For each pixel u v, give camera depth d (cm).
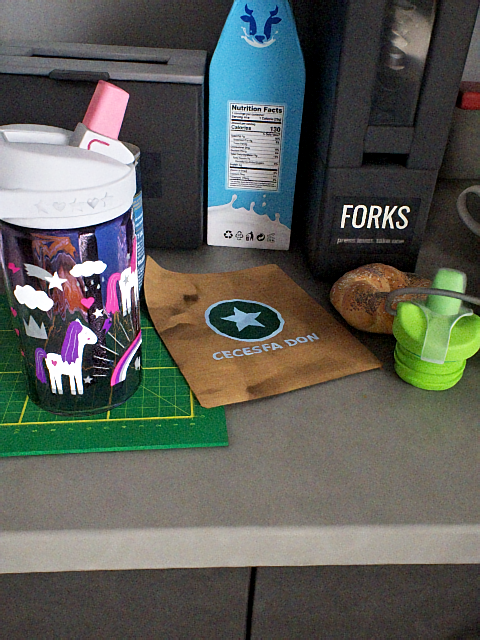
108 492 30.4
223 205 54.2
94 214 28.1
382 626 37.6
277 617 36.5
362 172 45.8
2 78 46.2
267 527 29.0
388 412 36.8
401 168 45.9
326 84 45.5
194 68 49.0
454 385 39.5
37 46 54.3
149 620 35.9
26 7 65.9
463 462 33.4
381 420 36.1
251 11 45.9
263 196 53.5
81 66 47.0
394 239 49.0
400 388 38.9
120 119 29.2
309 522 29.4
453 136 74.1
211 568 33.5
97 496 30.1
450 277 37.7
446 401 38.0
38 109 47.5
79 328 30.8
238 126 50.2
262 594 35.1
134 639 36.8
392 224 48.2
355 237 48.7
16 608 34.4
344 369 40.0
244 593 34.9
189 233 53.5
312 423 35.6
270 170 52.1
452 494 31.4
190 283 48.7
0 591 33.4
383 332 43.5
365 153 48.3
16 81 46.4
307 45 54.0
